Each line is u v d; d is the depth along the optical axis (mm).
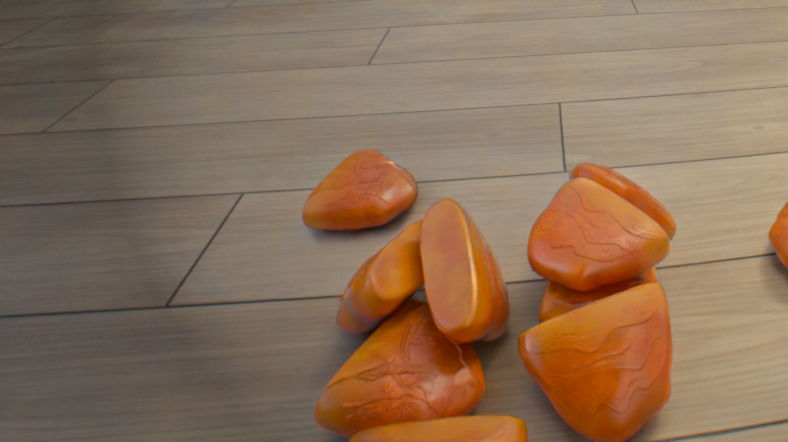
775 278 403
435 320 305
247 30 811
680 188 497
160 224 437
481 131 577
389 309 315
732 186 500
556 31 813
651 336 311
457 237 337
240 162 518
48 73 677
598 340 306
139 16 862
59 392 304
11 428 283
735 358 344
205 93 637
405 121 591
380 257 326
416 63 717
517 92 651
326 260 411
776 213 467
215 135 558
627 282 362
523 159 534
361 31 810
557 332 308
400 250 342
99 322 349
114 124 572
